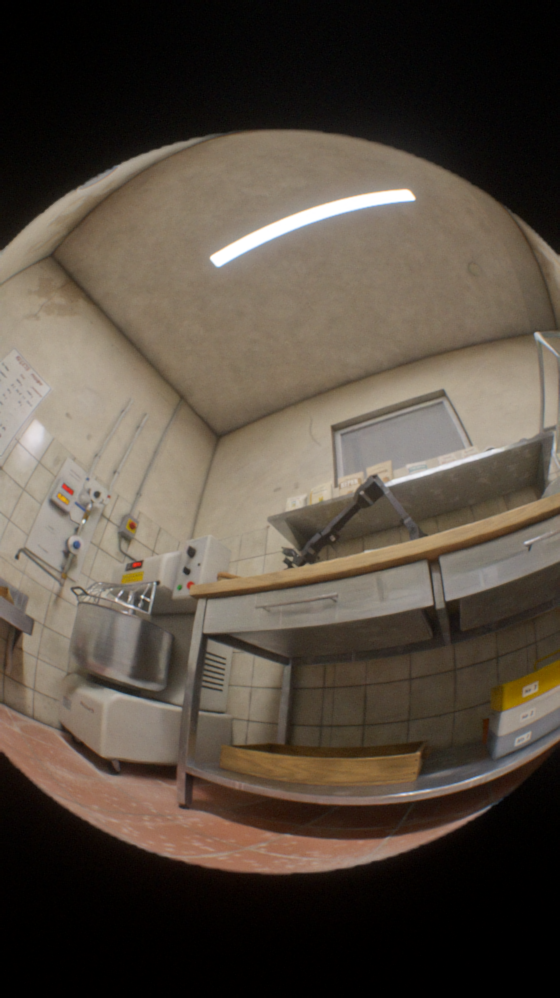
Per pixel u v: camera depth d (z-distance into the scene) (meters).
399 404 2.087
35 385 1.381
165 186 1.036
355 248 1.550
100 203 0.976
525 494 1.211
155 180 0.941
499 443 1.449
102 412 1.894
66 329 1.611
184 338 2.248
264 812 0.622
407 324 1.989
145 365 2.370
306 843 0.334
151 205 1.186
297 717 1.225
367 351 2.247
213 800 0.695
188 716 0.776
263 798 0.803
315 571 0.843
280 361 2.405
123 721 0.818
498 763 0.312
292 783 0.588
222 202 1.267
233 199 1.249
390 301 1.860
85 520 1.541
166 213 1.289
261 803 0.731
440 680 1.009
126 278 1.738
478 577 0.614
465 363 1.923
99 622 1.031
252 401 2.745
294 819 0.554
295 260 1.690
